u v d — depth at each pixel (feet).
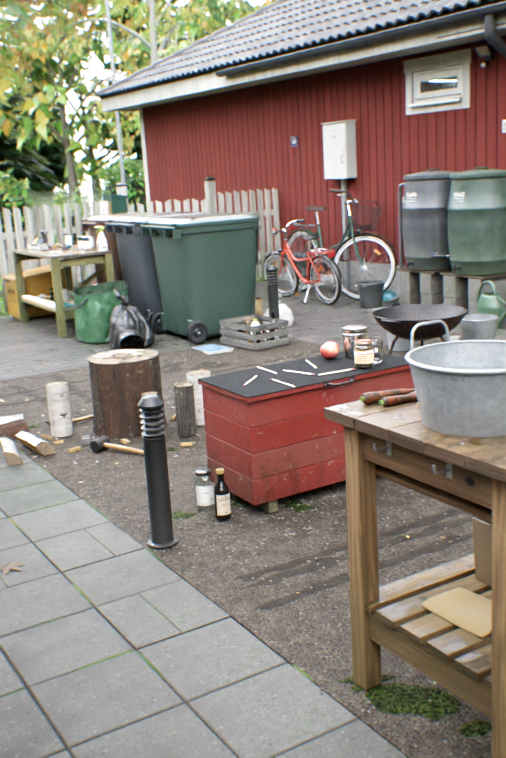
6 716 8.326
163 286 26.214
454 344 7.705
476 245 25.634
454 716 7.943
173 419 17.698
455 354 7.709
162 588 10.654
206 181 35.505
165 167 45.695
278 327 24.182
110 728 8.052
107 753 7.714
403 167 30.414
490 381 6.672
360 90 31.659
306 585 10.540
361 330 13.945
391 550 11.366
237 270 25.493
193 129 42.507
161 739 7.858
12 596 10.684
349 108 32.346
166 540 11.824
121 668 9.004
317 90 33.780
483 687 7.044
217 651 9.216
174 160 44.719
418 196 27.192
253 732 7.880
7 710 8.418
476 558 8.478
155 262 26.397
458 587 8.337
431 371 6.864
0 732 8.093
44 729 8.095
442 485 7.050
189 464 15.103
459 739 7.630
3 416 17.754
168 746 7.758
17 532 12.601
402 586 8.482
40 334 28.204
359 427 7.541
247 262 25.614
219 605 10.169
